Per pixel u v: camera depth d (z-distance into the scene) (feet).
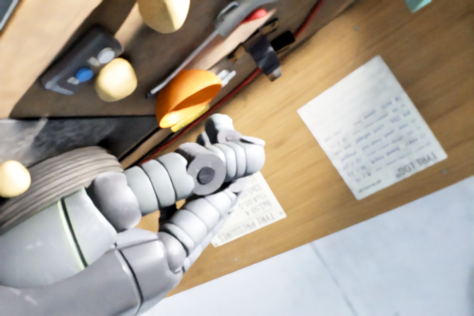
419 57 2.108
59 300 0.305
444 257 2.434
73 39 0.875
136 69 1.262
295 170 2.706
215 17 1.231
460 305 2.465
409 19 2.071
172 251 0.359
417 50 2.102
